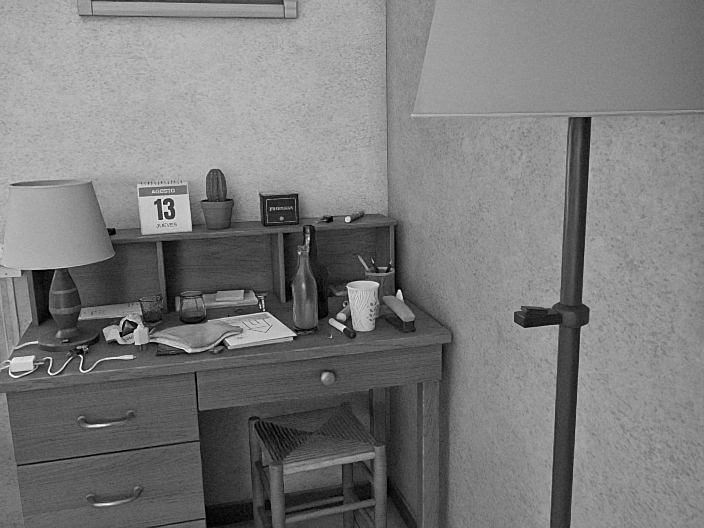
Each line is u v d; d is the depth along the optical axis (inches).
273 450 69.71
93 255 60.61
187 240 77.67
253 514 78.50
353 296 65.30
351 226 76.13
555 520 31.38
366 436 71.79
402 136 76.85
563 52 21.76
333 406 87.33
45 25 70.27
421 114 26.12
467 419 65.30
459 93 24.07
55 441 58.26
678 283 36.63
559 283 47.94
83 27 71.22
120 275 76.52
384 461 69.69
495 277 57.35
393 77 78.31
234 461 85.33
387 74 80.31
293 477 87.88
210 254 78.66
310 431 73.43
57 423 58.00
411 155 74.52
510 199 53.82
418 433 69.67
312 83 78.50
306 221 78.34
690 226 35.47
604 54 21.41
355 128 80.86
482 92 23.28
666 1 21.29
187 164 76.68
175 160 76.26
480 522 64.17
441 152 66.41
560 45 21.80
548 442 51.03
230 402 61.64
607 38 21.39
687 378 36.51
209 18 74.25
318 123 79.60
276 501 66.56
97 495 60.16
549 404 50.49
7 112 70.97
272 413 85.37
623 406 42.01
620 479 42.87
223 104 76.41
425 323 68.14
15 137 71.64
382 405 85.93
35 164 72.66
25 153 72.19
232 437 84.62
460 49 24.20
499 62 22.88
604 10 21.40
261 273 80.67
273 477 66.06
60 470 58.87
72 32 71.05
